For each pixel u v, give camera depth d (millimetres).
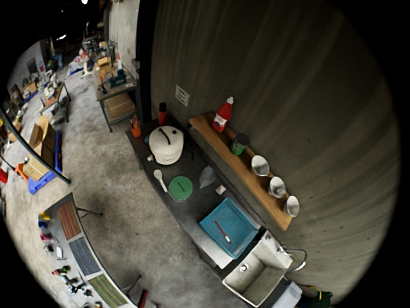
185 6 453
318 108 324
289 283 560
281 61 352
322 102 298
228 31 429
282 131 513
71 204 681
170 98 1179
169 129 953
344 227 283
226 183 1060
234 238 819
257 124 613
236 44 452
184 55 746
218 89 700
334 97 244
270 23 268
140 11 569
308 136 411
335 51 140
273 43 325
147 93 1483
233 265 719
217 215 918
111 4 1163
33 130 829
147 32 801
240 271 860
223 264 700
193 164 1120
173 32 678
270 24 272
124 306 339
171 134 930
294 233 641
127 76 1769
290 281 576
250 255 973
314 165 426
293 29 218
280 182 577
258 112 575
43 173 961
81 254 487
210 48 570
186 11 481
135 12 826
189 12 475
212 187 1041
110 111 1887
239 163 643
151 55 1069
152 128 1233
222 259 723
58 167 1244
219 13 379
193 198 955
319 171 409
